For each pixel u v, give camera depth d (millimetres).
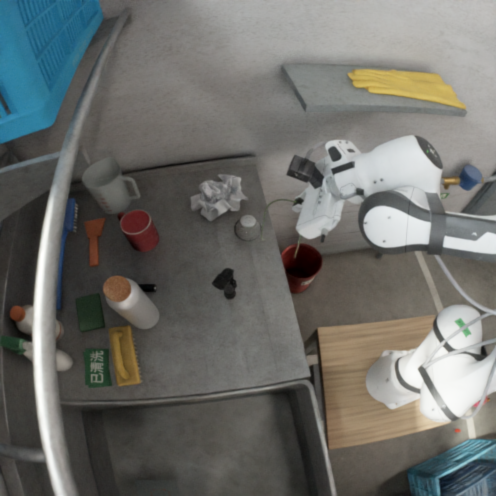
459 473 1061
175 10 536
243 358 733
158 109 793
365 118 932
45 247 205
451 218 384
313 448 720
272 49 677
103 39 560
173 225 911
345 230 1599
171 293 812
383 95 663
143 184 986
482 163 1214
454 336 520
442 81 727
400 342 884
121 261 854
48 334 177
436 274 1767
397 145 473
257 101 828
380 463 1249
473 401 443
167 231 901
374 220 446
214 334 762
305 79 680
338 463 1265
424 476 1031
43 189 302
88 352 724
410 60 722
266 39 648
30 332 622
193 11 548
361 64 738
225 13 566
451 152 1127
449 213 392
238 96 803
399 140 476
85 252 864
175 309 791
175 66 681
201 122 866
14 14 155
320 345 886
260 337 760
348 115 914
